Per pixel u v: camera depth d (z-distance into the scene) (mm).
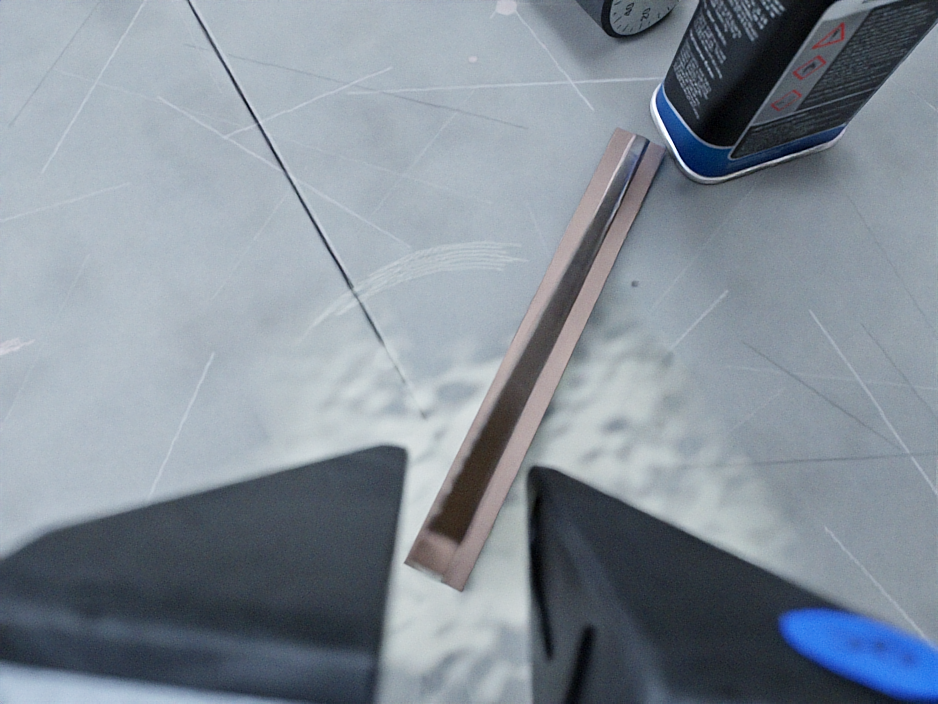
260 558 56
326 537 63
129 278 275
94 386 264
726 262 287
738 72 240
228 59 302
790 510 263
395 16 311
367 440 263
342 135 295
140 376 266
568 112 302
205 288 276
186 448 260
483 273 282
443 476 260
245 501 69
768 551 259
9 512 251
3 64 298
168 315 272
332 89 301
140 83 298
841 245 292
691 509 261
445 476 260
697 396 272
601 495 94
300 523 66
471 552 250
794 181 298
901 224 295
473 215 288
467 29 311
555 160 296
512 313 278
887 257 291
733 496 263
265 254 280
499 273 282
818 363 278
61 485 254
